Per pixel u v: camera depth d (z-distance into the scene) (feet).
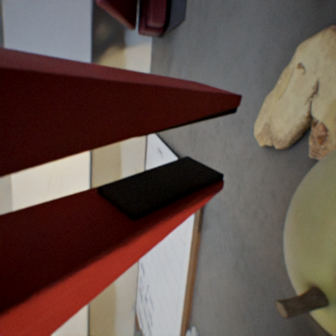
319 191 0.188
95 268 0.195
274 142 0.456
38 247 0.193
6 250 0.188
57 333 1.614
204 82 0.777
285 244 0.212
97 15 1.362
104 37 1.392
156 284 1.215
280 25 0.472
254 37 0.545
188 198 0.258
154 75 0.238
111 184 0.253
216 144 0.700
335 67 0.343
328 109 0.352
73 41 1.262
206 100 0.218
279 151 0.470
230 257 0.626
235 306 0.603
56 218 0.219
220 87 0.683
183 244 0.883
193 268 0.817
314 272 0.178
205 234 0.759
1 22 1.286
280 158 0.468
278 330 0.468
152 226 0.227
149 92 0.173
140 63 1.458
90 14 1.250
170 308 1.011
